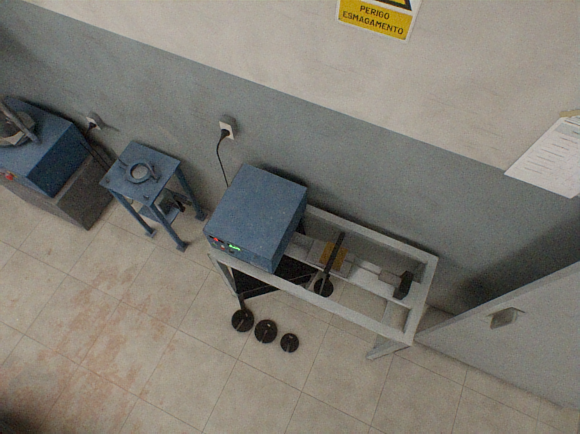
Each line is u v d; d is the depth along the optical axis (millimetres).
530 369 1895
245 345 2404
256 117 1511
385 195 1594
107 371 2344
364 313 2484
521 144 1066
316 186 1784
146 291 2549
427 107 1097
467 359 2243
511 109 984
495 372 2223
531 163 1106
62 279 2586
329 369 2344
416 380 2316
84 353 2388
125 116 2028
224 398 2279
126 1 1259
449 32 881
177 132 1925
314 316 2477
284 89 1296
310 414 2242
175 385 2310
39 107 2474
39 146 2202
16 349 2399
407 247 1756
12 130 2132
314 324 2456
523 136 1040
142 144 2260
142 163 2099
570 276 1047
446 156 1237
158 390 2299
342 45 1040
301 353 2383
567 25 765
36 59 1904
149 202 2015
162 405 2265
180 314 2486
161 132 2006
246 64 1271
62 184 2387
